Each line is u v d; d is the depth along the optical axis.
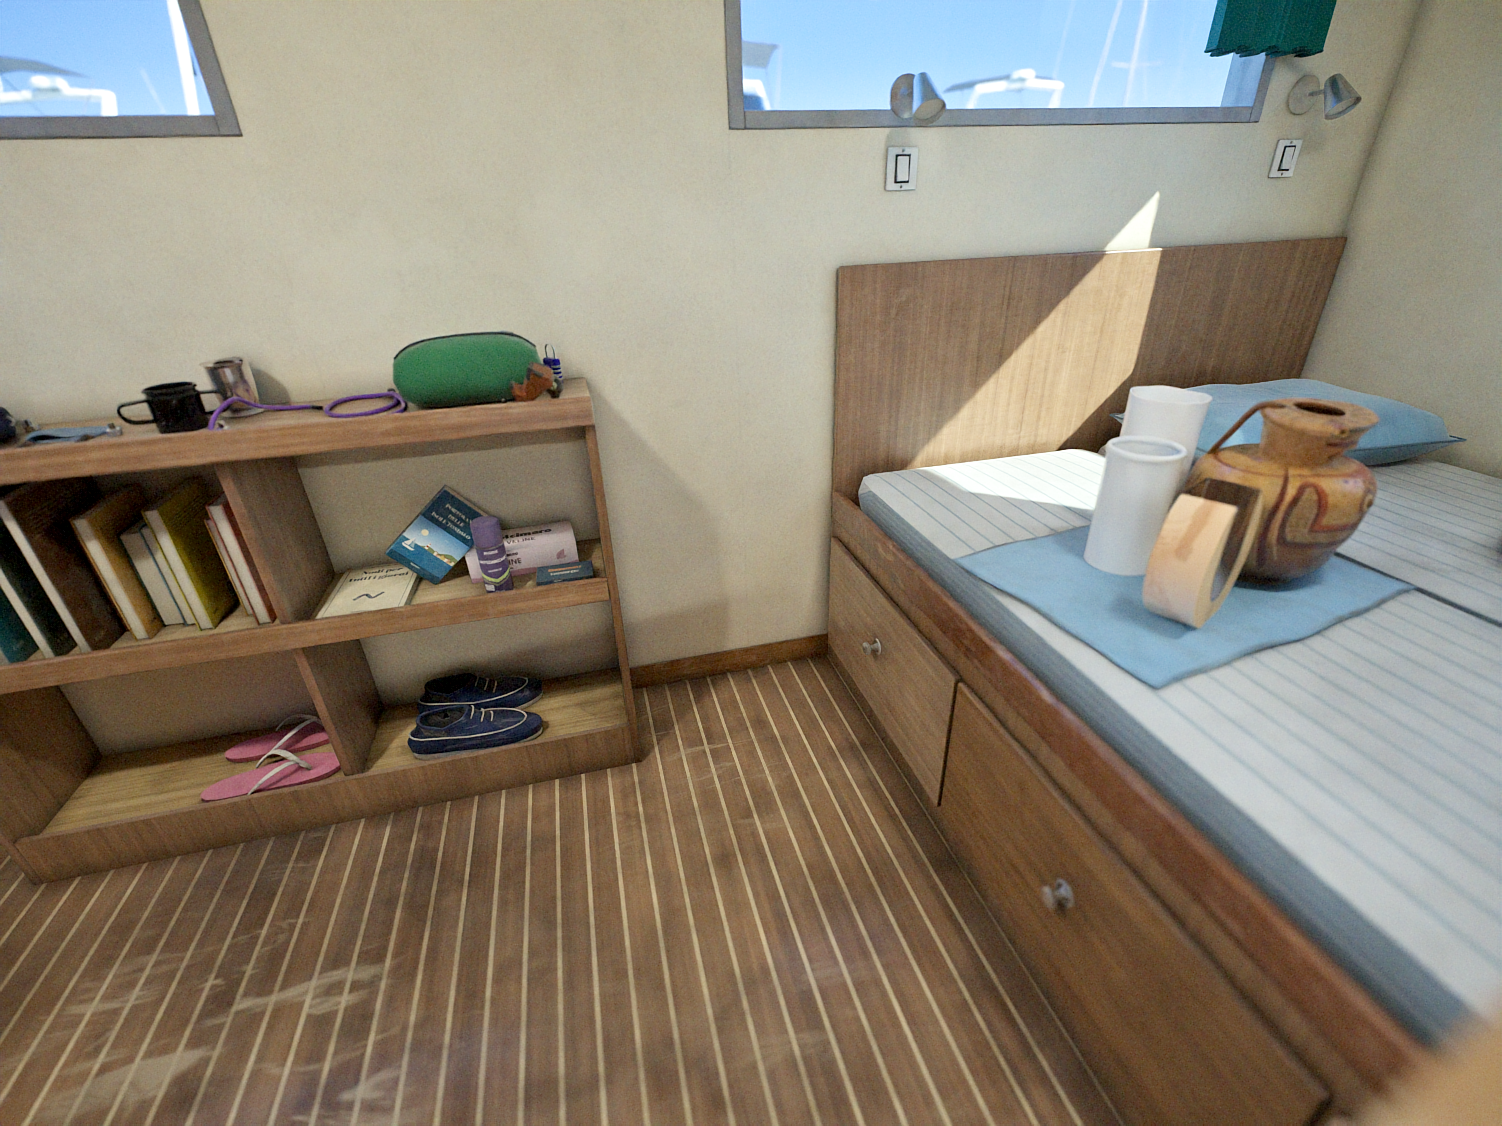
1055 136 1.410
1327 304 1.746
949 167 1.385
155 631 1.249
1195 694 0.844
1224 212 1.582
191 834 1.333
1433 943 0.563
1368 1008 0.570
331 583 1.402
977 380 1.596
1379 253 1.619
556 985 1.098
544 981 1.105
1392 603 1.008
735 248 1.353
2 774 1.249
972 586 1.148
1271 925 0.643
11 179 1.049
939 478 1.525
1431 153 1.498
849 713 1.658
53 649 1.171
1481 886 0.601
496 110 1.160
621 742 1.496
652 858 1.307
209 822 1.331
